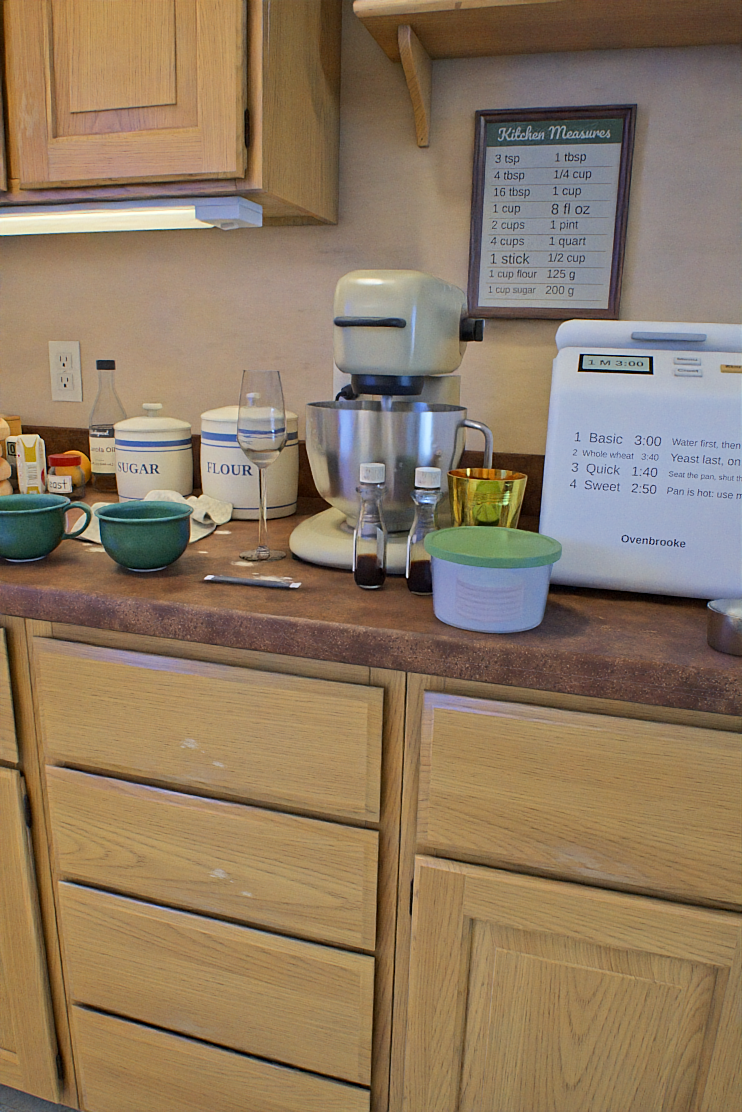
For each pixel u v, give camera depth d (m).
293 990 0.908
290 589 0.872
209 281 1.382
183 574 0.917
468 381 1.297
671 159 1.135
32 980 1.036
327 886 0.858
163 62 0.986
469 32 1.076
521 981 0.818
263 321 1.372
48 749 0.925
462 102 1.196
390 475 0.906
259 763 0.844
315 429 0.933
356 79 1.231
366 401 1.070
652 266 1.178
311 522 1.040
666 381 0.825
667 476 0.822
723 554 0.819
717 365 0.837
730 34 1.039
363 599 0.844
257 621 0.788
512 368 1.272
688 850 0.730
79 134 1.050
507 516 0.857
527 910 0.794
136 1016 1.000
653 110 1.126
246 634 0.795
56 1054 1.080
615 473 0.836
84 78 1.020
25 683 0.938
